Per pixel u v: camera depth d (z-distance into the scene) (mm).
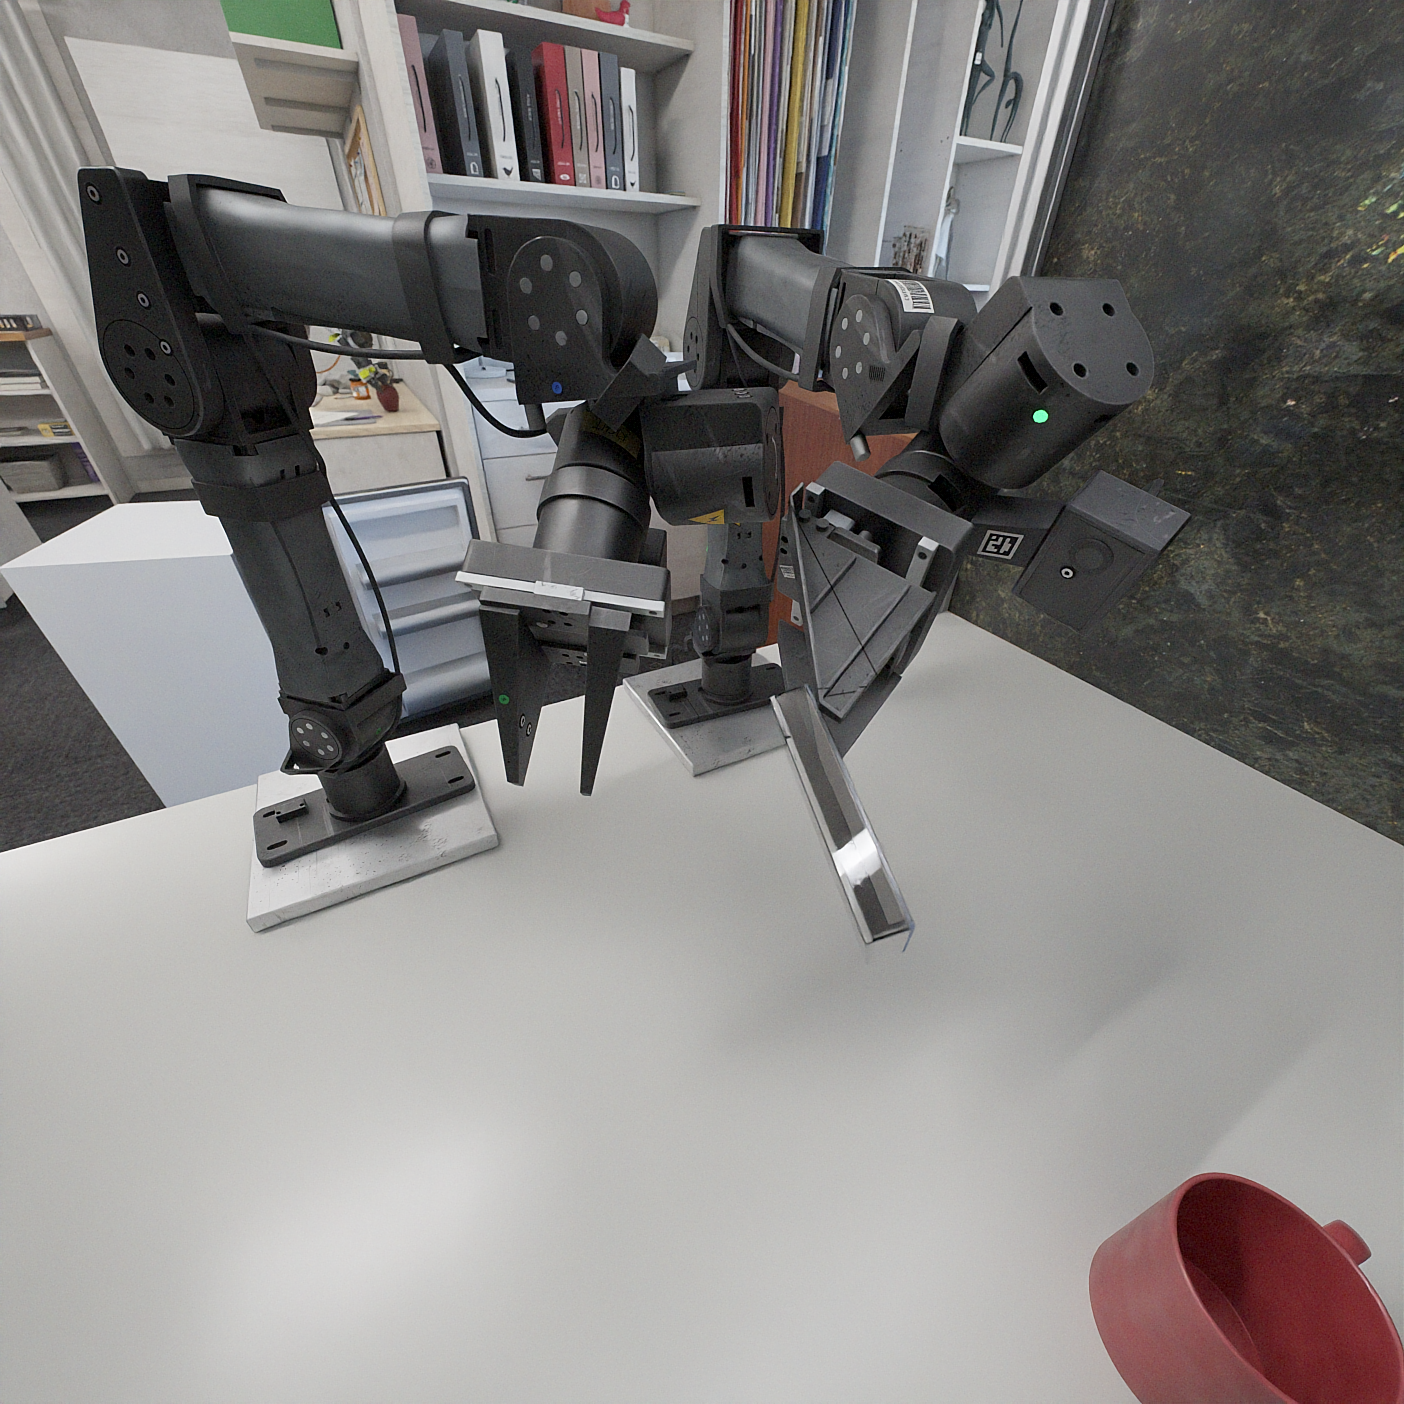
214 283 306
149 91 2844
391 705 526
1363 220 511
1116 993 462
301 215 286
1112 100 637
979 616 960
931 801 632
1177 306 636
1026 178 695
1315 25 506
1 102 2774
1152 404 679
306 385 394
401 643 1757
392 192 1742
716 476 299
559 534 299
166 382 332
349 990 452
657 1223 343
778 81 1751
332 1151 368
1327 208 527
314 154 3175
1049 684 827
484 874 543
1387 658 569
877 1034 433
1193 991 465
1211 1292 321
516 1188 355
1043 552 300
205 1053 413
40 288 3225
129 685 1255
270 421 384
